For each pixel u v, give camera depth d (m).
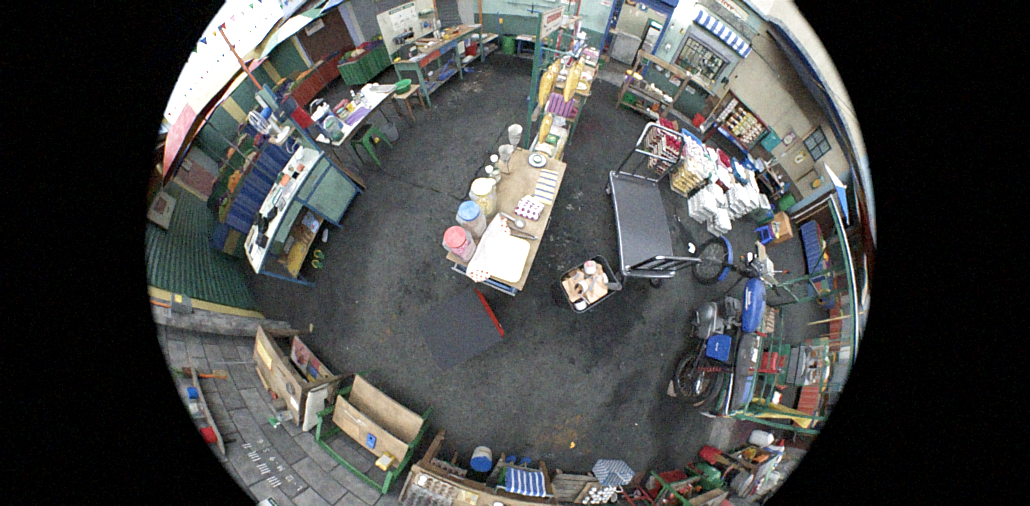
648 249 1.556
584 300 1.228
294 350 1.141
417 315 1.601
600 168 2.208
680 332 1.542
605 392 1.377
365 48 2.397
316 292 1.589
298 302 1.520
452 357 1.075
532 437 1.231
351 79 2.715
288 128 0.883
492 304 1.663
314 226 1.503
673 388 1.273
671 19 1.488
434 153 2.229
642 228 1.626
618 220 1.645
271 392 0.583
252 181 1.486
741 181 1.792
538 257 1.816
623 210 1.683
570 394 1.385
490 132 2.360
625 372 1.437
